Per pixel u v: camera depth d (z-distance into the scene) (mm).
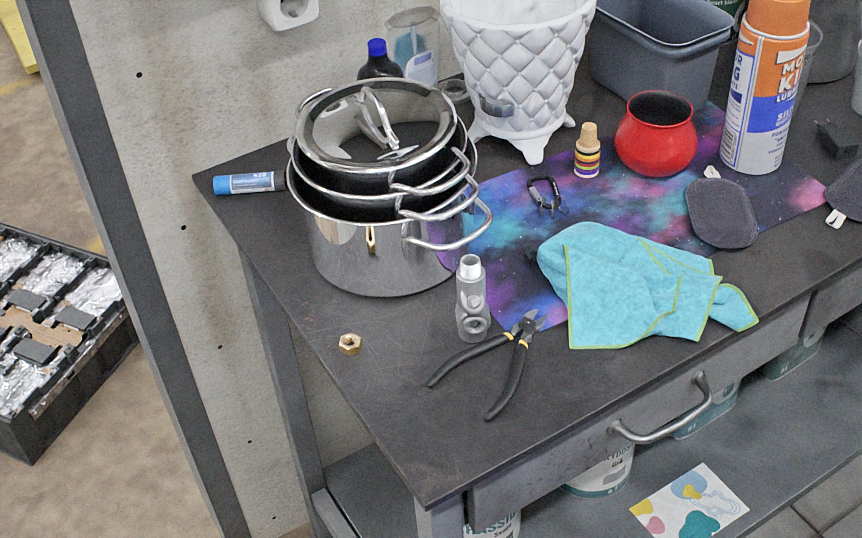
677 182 1200
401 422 949
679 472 1713
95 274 2288
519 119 1205
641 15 1367
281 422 1677
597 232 1086
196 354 1473
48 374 2050
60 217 2678
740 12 1419
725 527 1622
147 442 2070
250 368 1555
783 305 1041
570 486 1676
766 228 1126
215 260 1385
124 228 1264
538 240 1133
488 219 1002
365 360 1013
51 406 2048
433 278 1064
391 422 950
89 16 1071
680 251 1090
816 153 1234
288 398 1540
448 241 1046
